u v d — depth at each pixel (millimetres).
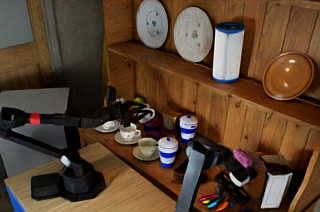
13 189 1384
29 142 1208
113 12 1683
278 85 1245
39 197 1329
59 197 1341
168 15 1587
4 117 1116
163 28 1624
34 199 1331
